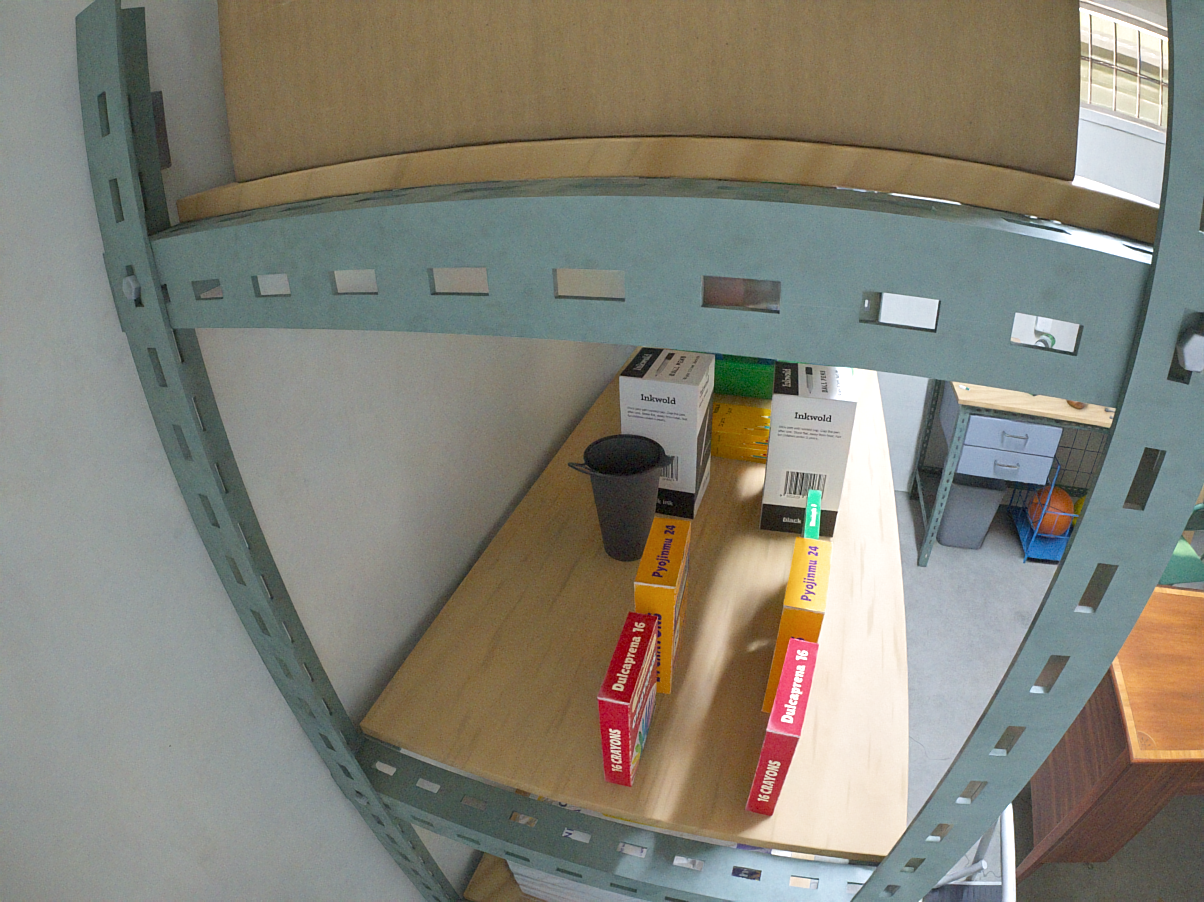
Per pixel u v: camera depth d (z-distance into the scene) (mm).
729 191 145
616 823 372
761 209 132
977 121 139
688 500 629
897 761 378
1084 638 151
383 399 457
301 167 211
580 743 418
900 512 2793
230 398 314
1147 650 1019
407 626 521
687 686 458
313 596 401
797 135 160
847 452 549
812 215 128
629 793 380
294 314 190
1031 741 178
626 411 603
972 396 2056
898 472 2901
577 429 815
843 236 128
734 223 135
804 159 158
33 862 169
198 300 203
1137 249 120
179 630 288
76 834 201
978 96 135
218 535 274
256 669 348
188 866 275
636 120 171
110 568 243
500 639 508
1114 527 132
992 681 1886
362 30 176
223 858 306
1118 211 129
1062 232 127
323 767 414
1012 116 134
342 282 392
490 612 536
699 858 345
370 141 198
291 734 380
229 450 296
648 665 381
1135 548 132
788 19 142
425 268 167
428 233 161
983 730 182
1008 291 120
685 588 468
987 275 120
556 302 160
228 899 303
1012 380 130
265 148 210
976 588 2302
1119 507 129
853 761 384
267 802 353
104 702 235
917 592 2327
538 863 367
